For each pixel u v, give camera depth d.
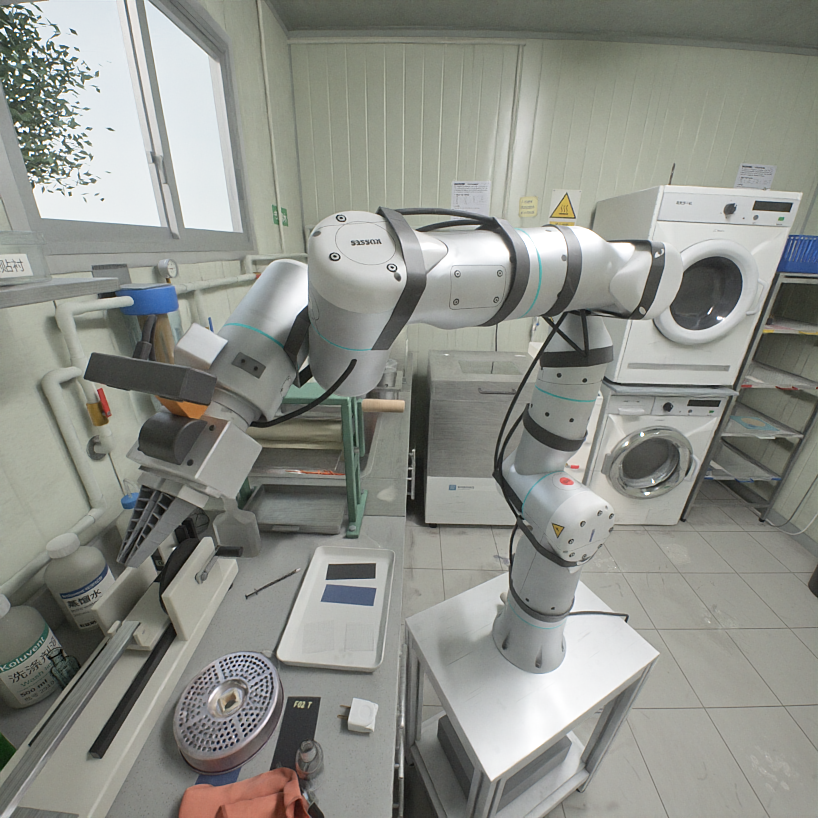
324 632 0.603
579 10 1.477
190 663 0.558
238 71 1.234
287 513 0.886
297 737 0.474
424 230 0.386
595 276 0.416
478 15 1.538
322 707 0.509
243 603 0.660
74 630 0.599
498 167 1.876
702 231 1.432
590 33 1.631
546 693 0.688
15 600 0.564
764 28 1.504
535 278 0.383
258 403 0.368
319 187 1.934
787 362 2.033
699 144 1.802
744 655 1.377
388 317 0.337
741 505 2.047
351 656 0.574
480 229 0.408
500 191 1.921
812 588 1.633
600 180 1.885
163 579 0.516
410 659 0.846
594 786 1.028
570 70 1.698
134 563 0.307
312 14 1.544
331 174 1.908
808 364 1.915
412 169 1.890
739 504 2.046
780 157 1.809
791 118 1.738
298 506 0.911
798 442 1.888
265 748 0.462
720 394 1.664
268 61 1.473
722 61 1.658
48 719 0.429
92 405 0.671
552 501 0.600
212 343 0.353
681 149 1.814
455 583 1.700
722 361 1.650
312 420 0.788
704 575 1.741
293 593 0.682
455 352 2.118
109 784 0.391
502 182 1.903
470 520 1.989
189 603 0.550
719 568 1.779
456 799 0.901
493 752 0.602
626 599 1.621
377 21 1.595
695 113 1.749
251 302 0.399
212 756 0.423
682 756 1.089
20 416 0.572
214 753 0.426
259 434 0.781
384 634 0.587
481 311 0.380
